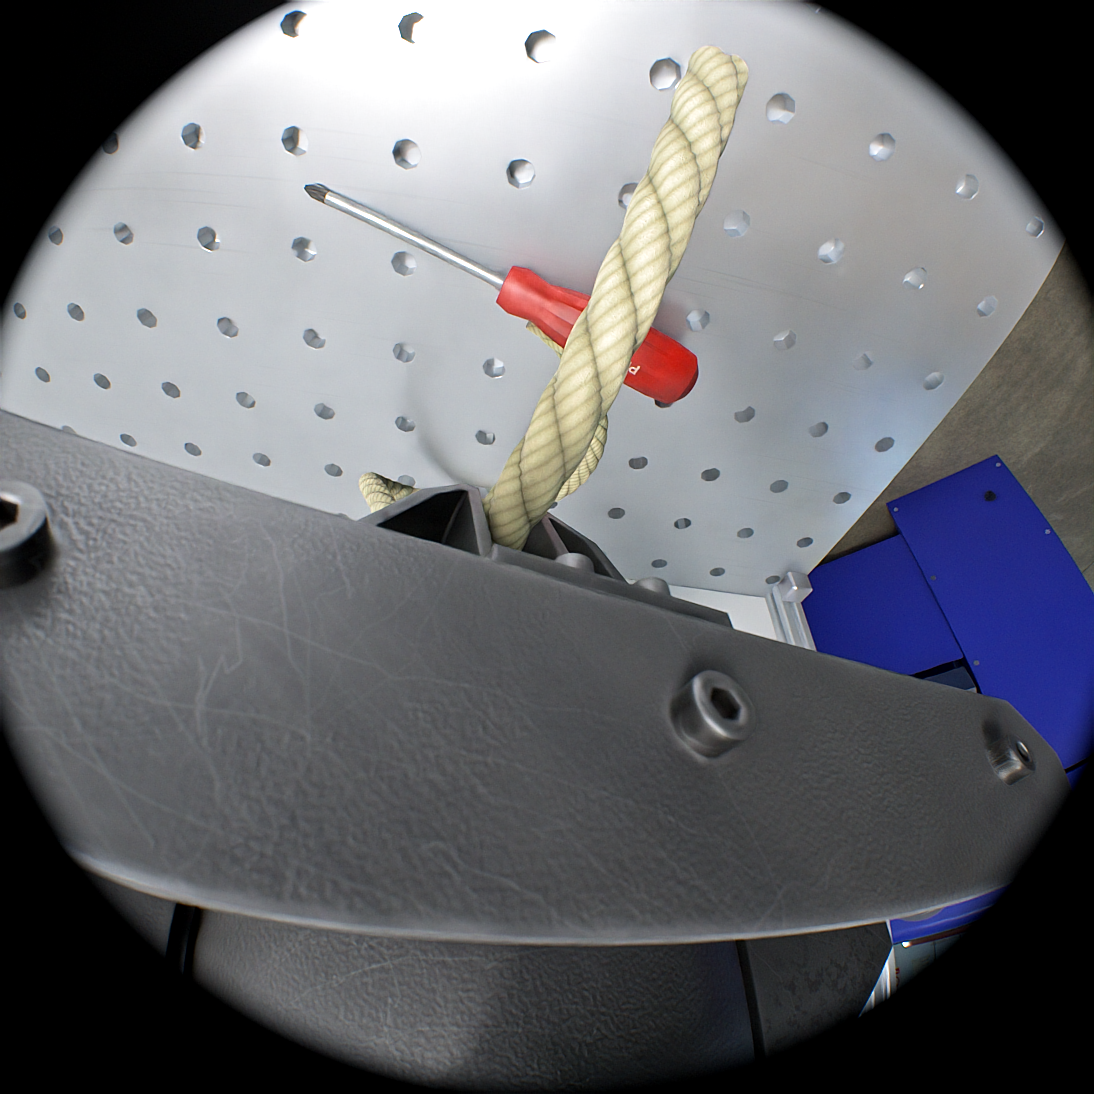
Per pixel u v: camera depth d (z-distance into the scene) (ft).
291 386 0.966
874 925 0.194
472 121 0.640
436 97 0.617
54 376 0.938
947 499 4.488
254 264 0.787
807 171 0.665
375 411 1.007
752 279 0.790
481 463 1.100
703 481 1.119
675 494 1.152
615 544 1.289
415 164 0.706
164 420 1.030
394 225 0.718
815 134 0.627
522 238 0.758
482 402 0.984
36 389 0.961
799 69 0.568
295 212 0.728
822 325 0.840
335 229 0.749
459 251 0.775
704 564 1.338
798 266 0.769
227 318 0.897
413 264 0.828
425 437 1.052
